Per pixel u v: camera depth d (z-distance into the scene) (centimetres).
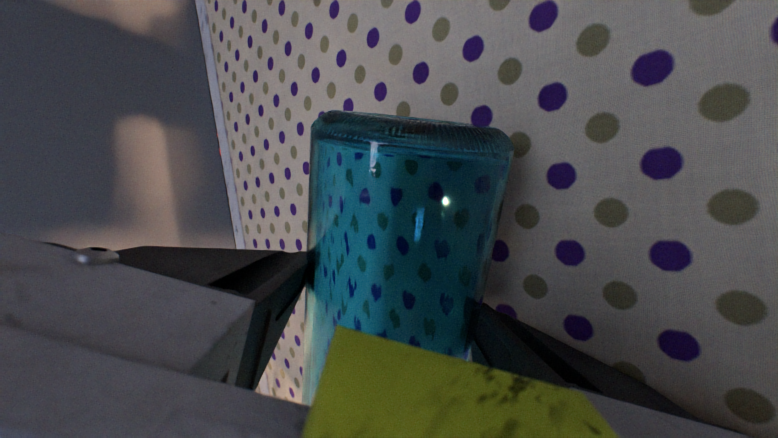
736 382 8.3
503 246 12.2
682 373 9.0
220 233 30.8
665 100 8.5
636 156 9.1
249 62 24.4
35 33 23.2
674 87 8.3
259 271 8.9
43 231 22.9
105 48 25.8
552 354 8.4
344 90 17.3
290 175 22.5
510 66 11.1
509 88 11.3
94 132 25.1
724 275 8.2
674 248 8.8
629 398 6.6
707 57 7.9
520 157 11.3
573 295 10.7
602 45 9.3
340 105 17.7
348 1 16.2
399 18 14.1
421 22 13.4
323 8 17.6
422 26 13.4
